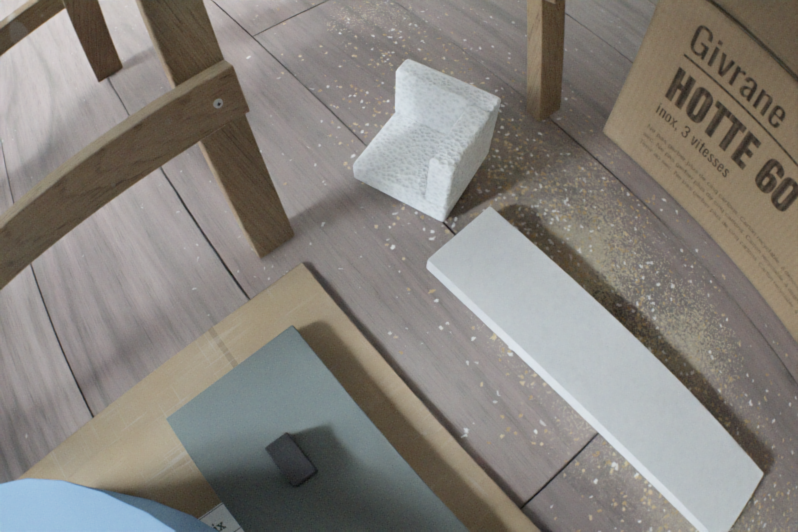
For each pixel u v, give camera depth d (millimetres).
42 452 420
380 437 425
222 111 380
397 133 564
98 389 456
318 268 519
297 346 460
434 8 708
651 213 553
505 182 567
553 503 416
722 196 492
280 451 401
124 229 538
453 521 392
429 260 503
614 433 426
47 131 612
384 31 681
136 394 451
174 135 365
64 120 619
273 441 405
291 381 446
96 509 310
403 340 486
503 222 523
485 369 474
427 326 492
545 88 575
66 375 460
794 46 338
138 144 348
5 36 450
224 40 678
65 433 432
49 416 439
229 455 414
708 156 481
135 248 527
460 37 678
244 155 439
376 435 425
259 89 630
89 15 526
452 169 464
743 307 499
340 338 481
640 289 510
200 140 382
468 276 496
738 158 445
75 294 502
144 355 474
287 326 486
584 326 473
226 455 414
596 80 648
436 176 481
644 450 418
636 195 563
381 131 566
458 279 494
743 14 349
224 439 421
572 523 407
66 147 596
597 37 693
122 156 345
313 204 552
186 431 422
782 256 448
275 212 500
